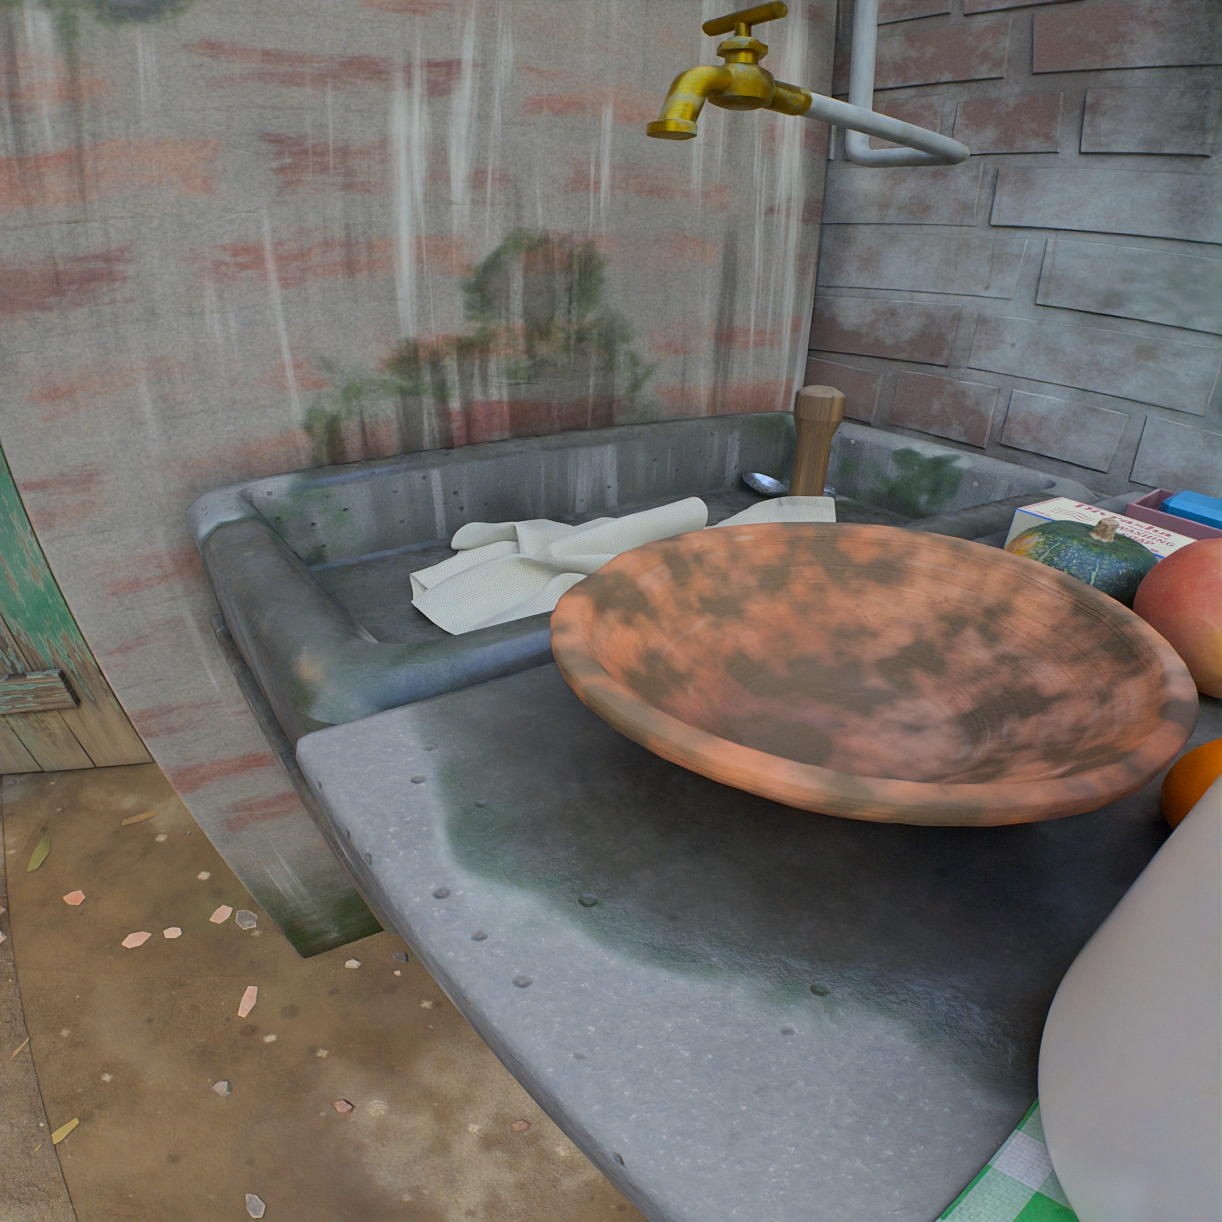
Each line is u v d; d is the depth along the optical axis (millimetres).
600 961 148
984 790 127
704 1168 101
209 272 405
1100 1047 85
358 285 470
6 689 1004
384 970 857
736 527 258
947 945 150
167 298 400
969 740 210
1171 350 470
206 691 587
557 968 146
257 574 335
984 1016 131
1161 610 235
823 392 522
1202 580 223
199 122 335
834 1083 118
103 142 311
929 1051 124
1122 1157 69
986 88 456
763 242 637
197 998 776
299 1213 521
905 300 640
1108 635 200
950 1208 89
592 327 599
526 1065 126
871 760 206
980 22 417
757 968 146
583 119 469
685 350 668
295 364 481
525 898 165
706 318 658
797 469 572
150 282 387
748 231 620
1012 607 232
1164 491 473
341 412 523
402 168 428
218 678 587
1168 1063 68
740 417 708
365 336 497
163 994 773
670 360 666
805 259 677
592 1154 124
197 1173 545
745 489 740
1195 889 80
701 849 182
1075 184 454
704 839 185
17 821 1036
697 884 171
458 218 476
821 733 218
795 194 619
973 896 164
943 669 238
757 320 693
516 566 485
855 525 261
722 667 236
